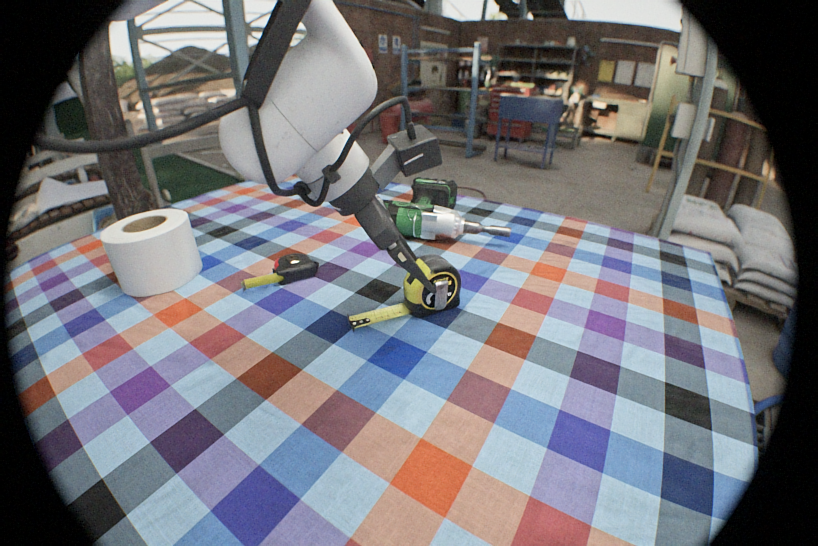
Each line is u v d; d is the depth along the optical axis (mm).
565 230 830
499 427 368
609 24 6444
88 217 2021
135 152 3677
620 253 729
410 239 776
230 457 332
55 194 1933
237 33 2292
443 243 759
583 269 666
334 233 801
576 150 5910
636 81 6648
